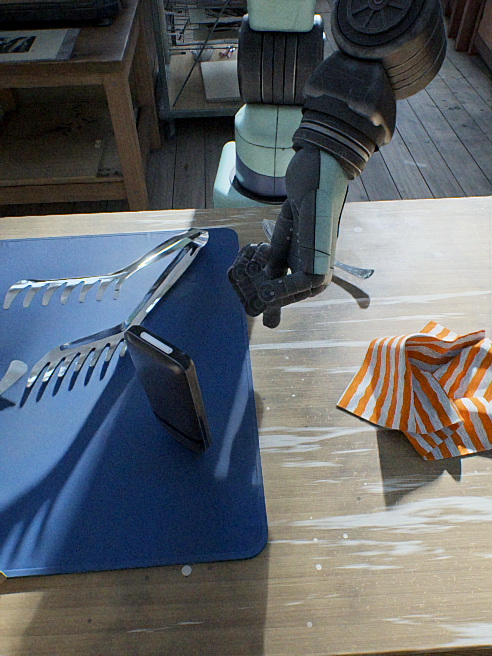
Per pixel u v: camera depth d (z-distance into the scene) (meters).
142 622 0.335
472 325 0.510
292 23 0.686
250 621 0.335
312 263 0.375
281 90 0.743
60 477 0.401
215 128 2.707
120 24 1.847
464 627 0.331
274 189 0.841
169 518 0.378
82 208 2.225
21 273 0.564
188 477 0.400
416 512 0.383
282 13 0.671
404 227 0.619
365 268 0.569
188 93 2.686
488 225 0.620
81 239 0.604
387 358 0.450
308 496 0.392
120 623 0.335
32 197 1.988
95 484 0.397
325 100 0.367
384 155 2.499
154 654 0.323
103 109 2.348
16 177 1.917
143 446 0.418
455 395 0.450
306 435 0.428
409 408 0.416
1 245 0.598
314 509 0.385
